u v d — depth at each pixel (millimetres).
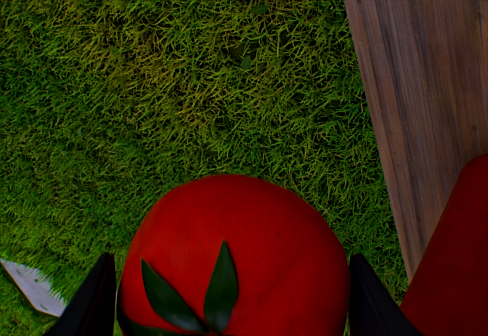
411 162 430
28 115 2097
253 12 1319
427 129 406
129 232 2309
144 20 1561
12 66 1941
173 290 135
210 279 132
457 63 365
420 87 388
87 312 135
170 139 1815
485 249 335
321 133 1510
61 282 2854
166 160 1867
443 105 388
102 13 1590
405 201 457
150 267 136
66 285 2952
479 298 314
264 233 136
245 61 1419
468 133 392
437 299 316
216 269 132
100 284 145
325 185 1621
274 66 1425
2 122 2216
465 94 376
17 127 2219
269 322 134
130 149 1891
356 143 1475
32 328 3642
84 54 1766
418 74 383
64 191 2303
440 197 438
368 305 141
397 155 432
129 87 1745
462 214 358
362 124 1419
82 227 2459
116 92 1786
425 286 327
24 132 2204
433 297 318
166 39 1561
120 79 1733
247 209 138
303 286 135
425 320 308
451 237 347
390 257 1653
